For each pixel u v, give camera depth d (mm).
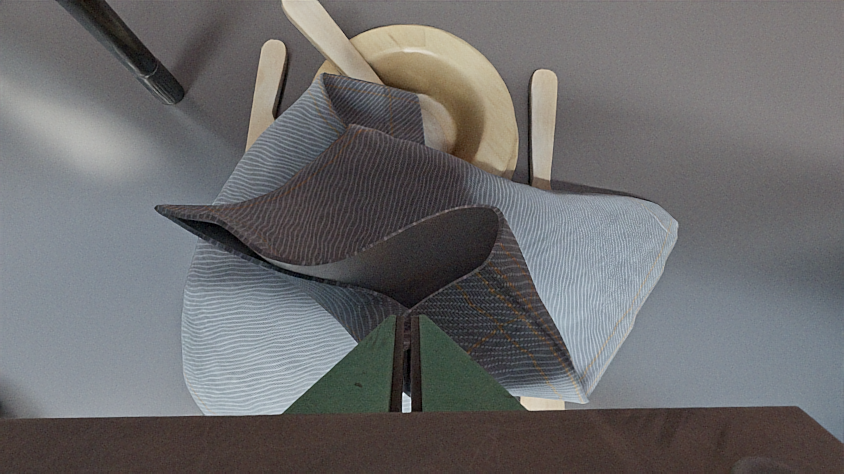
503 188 188
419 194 178
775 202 277
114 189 238
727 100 288
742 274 265
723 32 299
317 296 128
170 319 227
